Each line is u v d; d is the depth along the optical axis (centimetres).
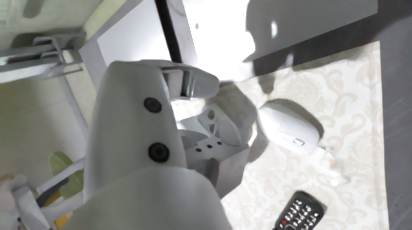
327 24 17.0
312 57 20.0
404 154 18.6
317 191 24.9
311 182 24.9
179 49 29.3
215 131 14.4
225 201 35.7
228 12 21.4
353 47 17.9
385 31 16.4
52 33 182.2
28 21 146.8
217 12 22.1
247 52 21.8
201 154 9.8
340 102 20.0
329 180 23.4
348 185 22.3
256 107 25.5
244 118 27.1
